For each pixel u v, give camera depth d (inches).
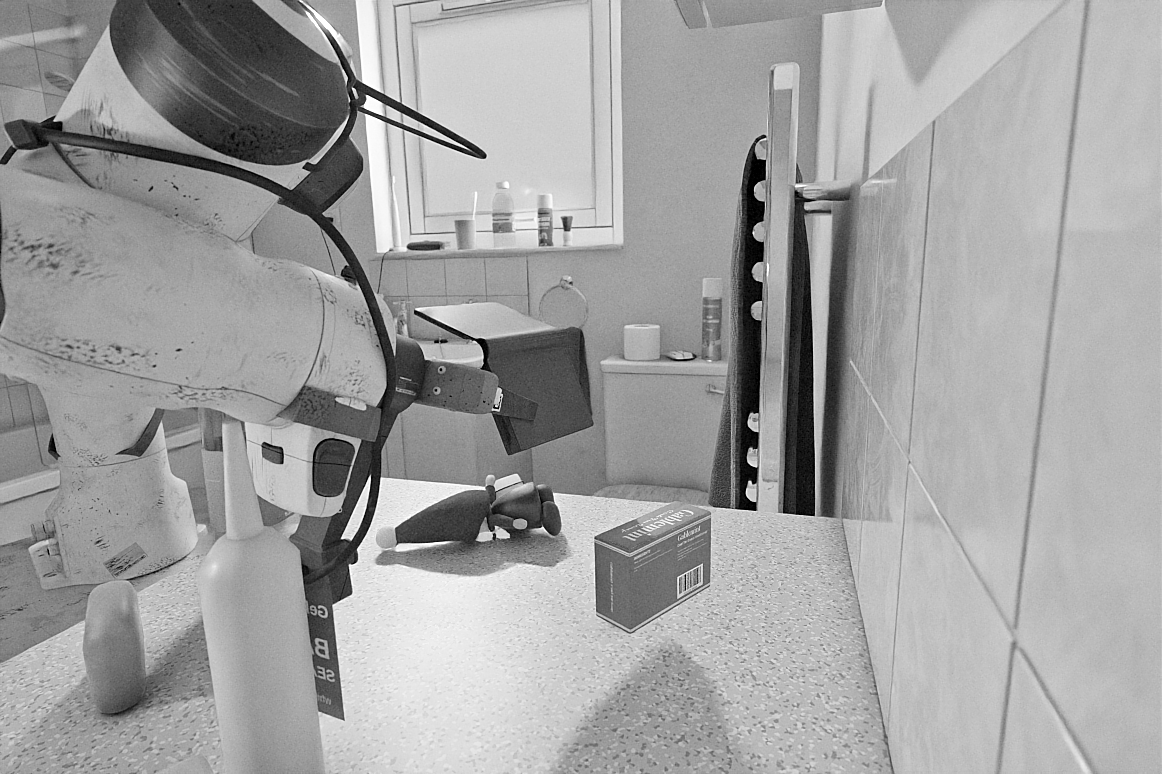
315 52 11.71
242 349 11.48
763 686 15.08
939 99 11.93
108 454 30.09
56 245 9.30
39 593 29.61
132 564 30.85
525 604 18.93
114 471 30.32
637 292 80.85
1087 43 5.26
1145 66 4.38
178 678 15.92
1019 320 6.59
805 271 33.25
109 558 30.49
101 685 14.26
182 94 10.79
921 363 11.19
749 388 32.81
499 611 18.59
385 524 24.98
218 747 13.60
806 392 34.08
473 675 15.75
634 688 15.13
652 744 13.38
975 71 9.63
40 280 9.17
